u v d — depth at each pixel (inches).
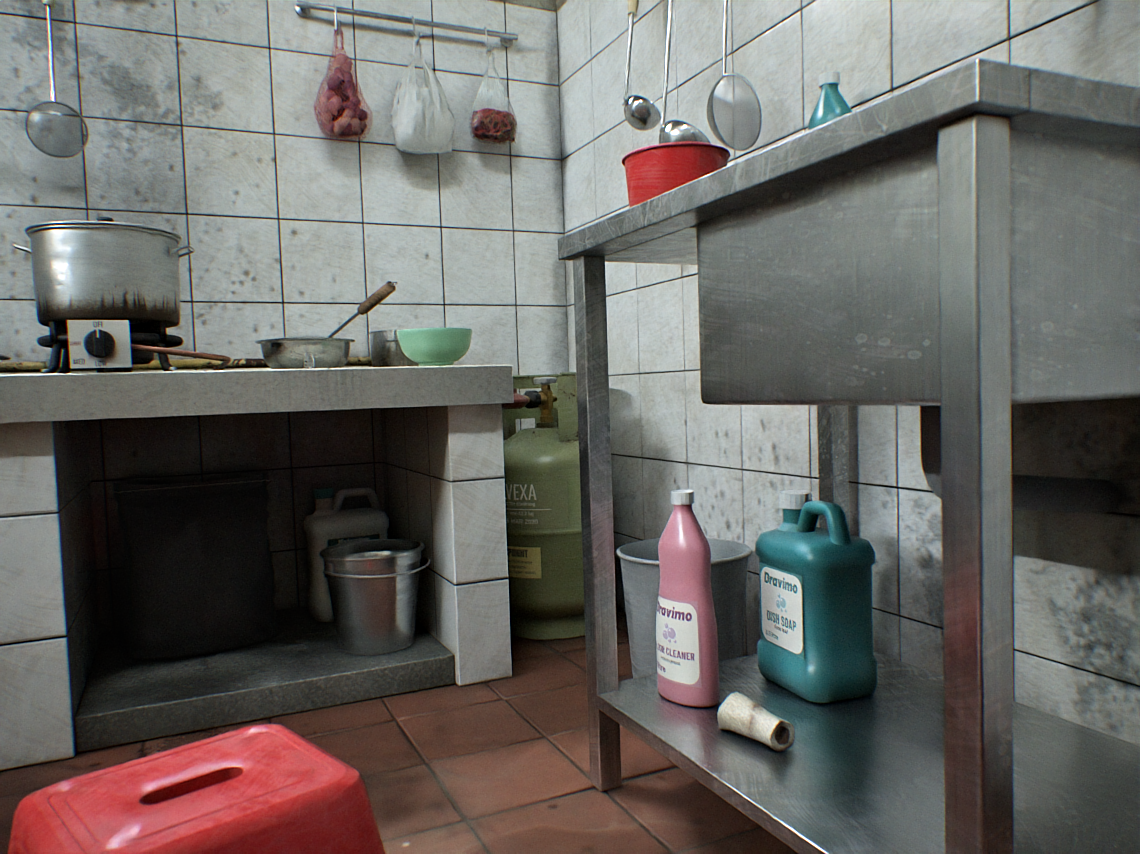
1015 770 36.53
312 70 81.70
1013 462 44.60
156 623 66.52
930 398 26.83
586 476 47.00
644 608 59.12
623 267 81.65
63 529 55.56
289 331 81.64
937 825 32.27
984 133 23.52
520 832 43.60
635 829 43.53
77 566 61.62
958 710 24.98
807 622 44.67
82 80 73.69
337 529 76.19
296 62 81.07
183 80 77.04
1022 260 25.53
